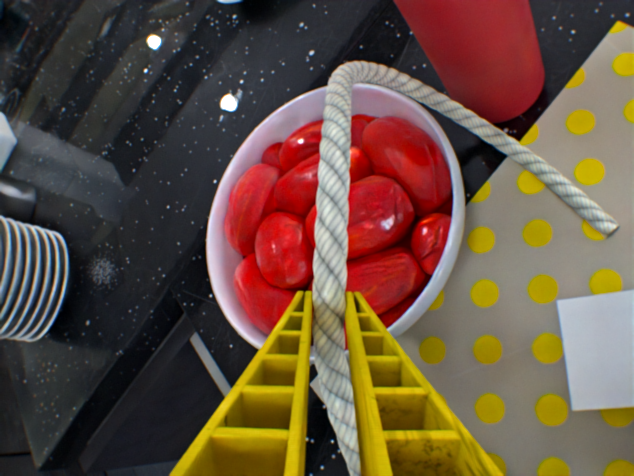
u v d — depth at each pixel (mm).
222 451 59
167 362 383
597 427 181
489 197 233
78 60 568
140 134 431
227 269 258
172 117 409
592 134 212
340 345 120
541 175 213
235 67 378
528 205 221
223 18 408
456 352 222
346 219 120
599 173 206
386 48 297
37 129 583
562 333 194
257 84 357
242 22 391
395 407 71
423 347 231
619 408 178
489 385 209
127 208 410
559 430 188
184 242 355
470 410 211
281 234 224
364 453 66
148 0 504
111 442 403
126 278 385
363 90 227
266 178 247
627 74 208
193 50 421
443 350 226
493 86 210
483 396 210
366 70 186
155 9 488
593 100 215
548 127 224
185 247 353
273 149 261
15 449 1419
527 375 202
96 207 442
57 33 647
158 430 440
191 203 362
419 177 201
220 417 62
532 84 220
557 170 217
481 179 240
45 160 541
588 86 218
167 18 466
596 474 176
